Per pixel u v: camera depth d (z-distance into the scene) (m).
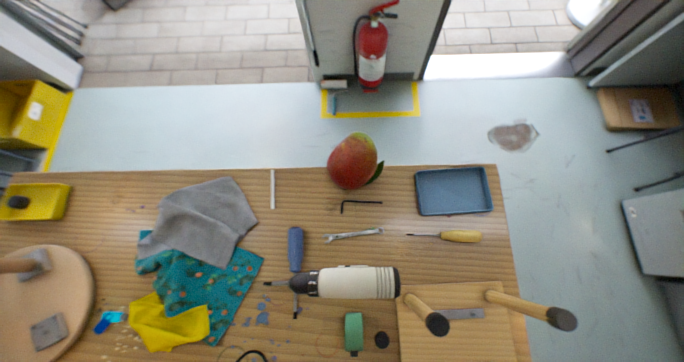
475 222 0.592
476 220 0.594
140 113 1.674
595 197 1.451
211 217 0.603
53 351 0.522
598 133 1.556
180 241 0.564
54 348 0.523
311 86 1.697
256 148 1.585
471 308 0.529
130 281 0.576
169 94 1.708
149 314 0.553
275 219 0.606
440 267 0.568
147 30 1.861
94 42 1.843
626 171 1.488
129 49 1.819
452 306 0.531
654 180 1.469
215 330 0.537
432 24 1.284
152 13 1.904
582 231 1.402
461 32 1.787
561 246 1.384
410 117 1.617
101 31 1.869
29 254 0.564
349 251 0.582
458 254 0.574
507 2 1.849
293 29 1.831
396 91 1.671
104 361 0.534
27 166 1.585
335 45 1.406
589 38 1.535
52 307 0.545
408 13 1.223
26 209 0.625
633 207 1.332
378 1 1.163
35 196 0.633
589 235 1.396
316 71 1.604
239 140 1.603
